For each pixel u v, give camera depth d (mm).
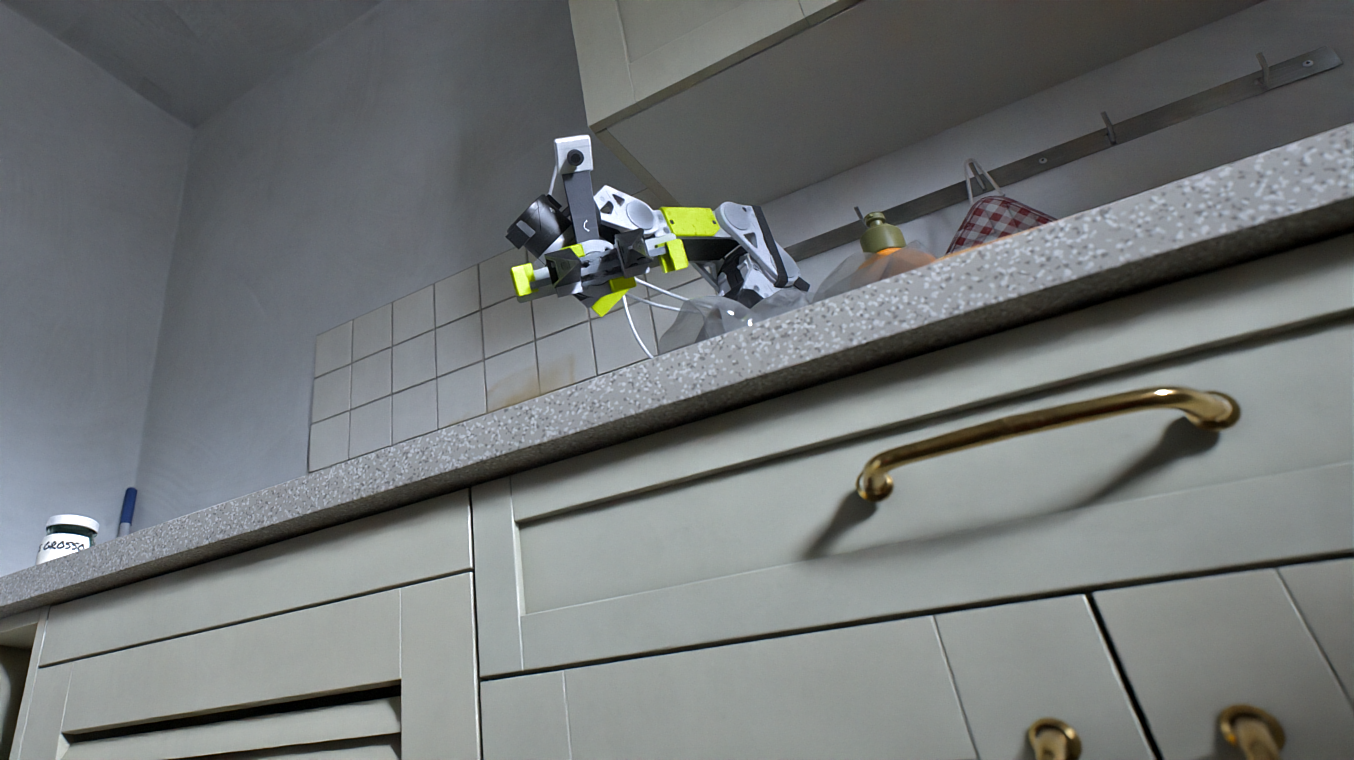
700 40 1170
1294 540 429
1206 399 453
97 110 2485
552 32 1867
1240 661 423
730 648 567
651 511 649
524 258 1627
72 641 1018
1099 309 519
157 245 2464
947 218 1183
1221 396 464
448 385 1612
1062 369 517
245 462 1901
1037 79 1158
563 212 1044
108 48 2495
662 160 1288
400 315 1774
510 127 1824
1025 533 495
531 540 703
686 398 628
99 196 2371
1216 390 477
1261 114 1013
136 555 959
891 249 860
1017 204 1075
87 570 1005
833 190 1305
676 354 648
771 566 580
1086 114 1129
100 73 2541
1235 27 1067
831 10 1070
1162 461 478
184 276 2398
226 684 835
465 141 1895
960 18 1078
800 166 1297
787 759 521
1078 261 508
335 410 1776
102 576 985
